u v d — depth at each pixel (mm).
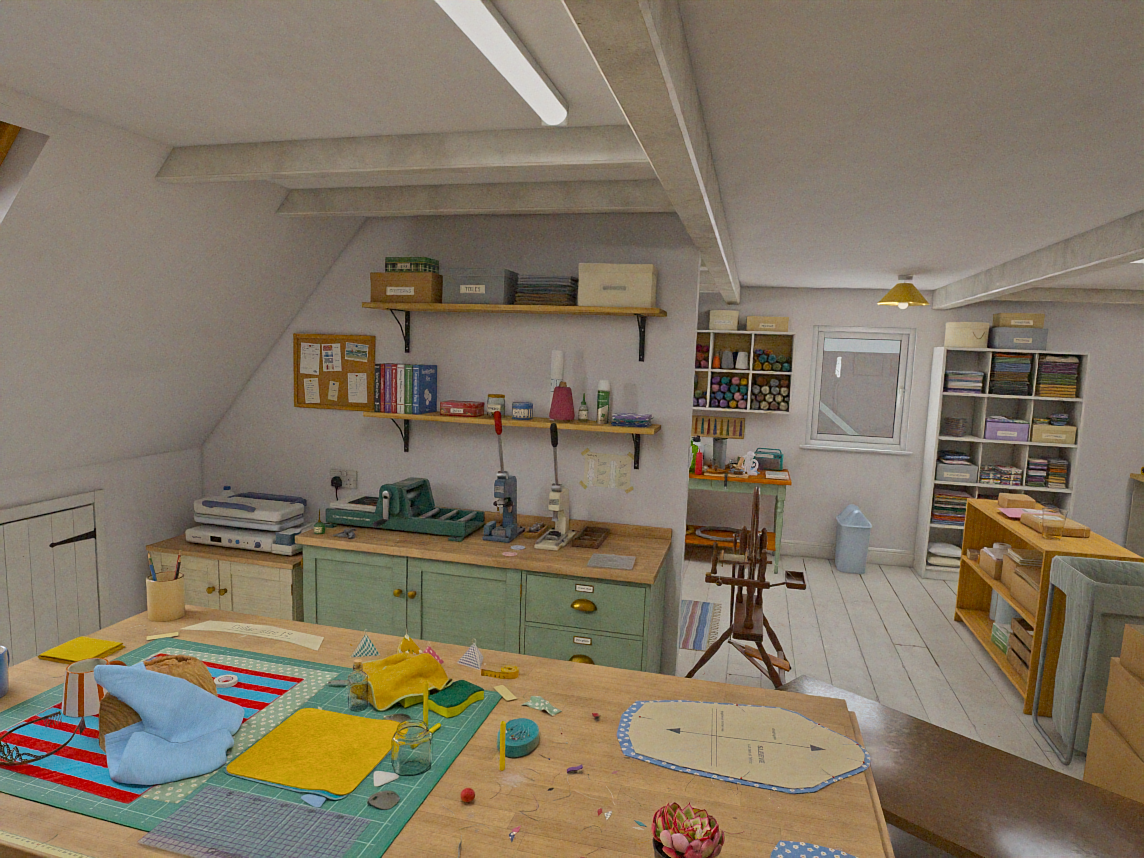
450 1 1127
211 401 3483
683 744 1366
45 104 1807
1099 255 2874
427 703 1396
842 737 1408
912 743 2306
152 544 3266
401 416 3167
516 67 1402
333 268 3431
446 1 1125
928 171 2198
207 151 2189
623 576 2656
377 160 2053
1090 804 1992
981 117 1694
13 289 2140
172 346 2939
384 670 1544
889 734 2360
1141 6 1131
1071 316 5455
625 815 1155
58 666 1588
